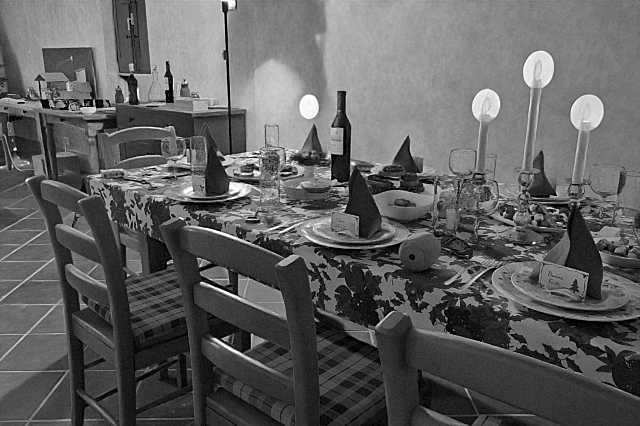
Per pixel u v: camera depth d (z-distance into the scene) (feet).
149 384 6.787
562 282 3.215
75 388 5.566
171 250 3.651
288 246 4.280
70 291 5.331
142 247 6.390
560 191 5.748
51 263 10.782
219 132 12.236
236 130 12.568
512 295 3.211
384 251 4.126
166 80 14.035
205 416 4.095
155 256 6.413
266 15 11.630
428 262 3.629
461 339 2.064
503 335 3.120
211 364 4.044
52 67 19.511
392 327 2.209
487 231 4.621
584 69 7.530
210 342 3.771
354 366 4.208
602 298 3.221
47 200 4.751
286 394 3.343
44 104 15.715
